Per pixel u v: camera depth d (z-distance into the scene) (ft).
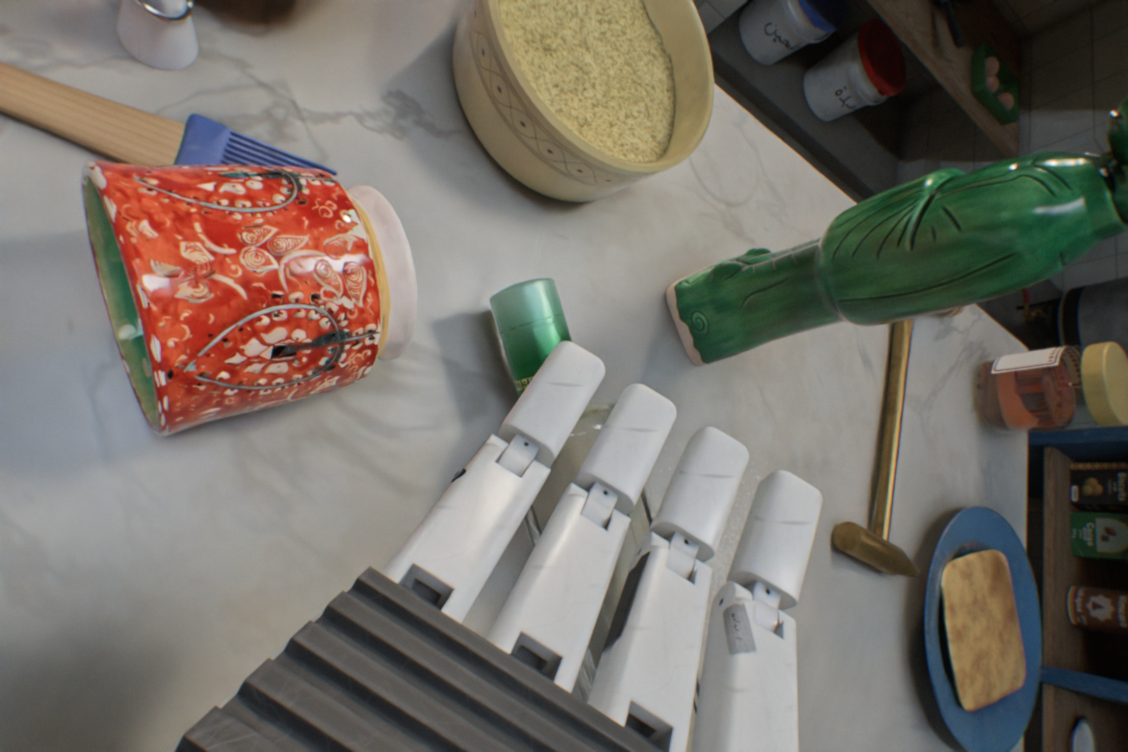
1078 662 4.943
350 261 0.649
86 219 0.671
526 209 1.099
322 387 0.708
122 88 0.785
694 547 0.422
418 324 0.962
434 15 1.046
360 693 0.191
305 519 0.839
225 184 0.605
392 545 0.898
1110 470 5.087
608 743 0.232
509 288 0.895
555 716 0.233
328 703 0.177
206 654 0.759
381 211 0.720
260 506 0.811
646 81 1.103
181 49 0.797
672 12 1.120
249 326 0.590
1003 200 0.751
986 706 1.672
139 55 0.790
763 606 0.409
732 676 0.350
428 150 1.009
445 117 1.033
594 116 1.054
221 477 0.791
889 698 1.498
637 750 0.233
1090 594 4.862
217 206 0.583
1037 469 5.818
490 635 0.315
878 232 0.872
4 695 0.657
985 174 0.797
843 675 1.414
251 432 0.817
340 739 0.168
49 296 0.720
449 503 0.354
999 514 1.783
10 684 0.661
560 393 0.448
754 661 0.362
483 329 1.023
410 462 0.928
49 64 0.747
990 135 5.704
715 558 1.240
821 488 1.456
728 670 0.355
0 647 0.660
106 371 0.740
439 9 1.053
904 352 1.649
